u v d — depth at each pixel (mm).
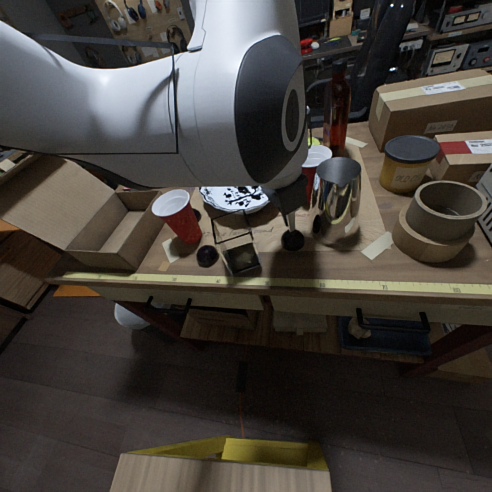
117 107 153
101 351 1317
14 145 122
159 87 139
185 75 132
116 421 1074
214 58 126
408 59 2010
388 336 811
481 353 846
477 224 399
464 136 469
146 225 518
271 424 949
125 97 150
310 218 430
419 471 786
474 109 485
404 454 819
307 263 419
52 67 128
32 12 2072
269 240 473
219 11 135
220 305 538
